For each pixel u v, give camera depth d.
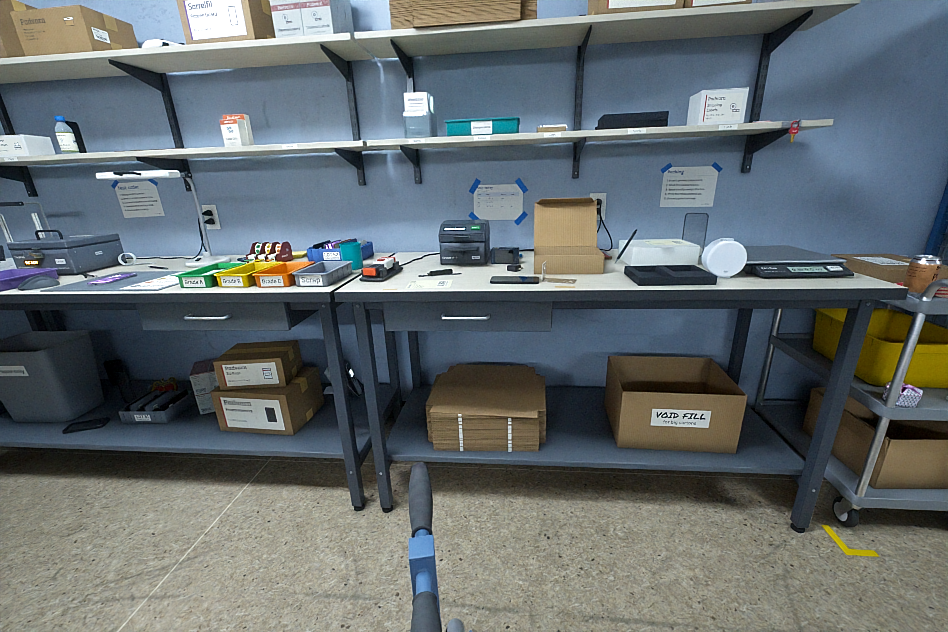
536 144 1.725
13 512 1.662
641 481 1.711
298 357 1.854
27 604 1.287
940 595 1.220
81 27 1.497
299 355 1.867
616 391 1.588
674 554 1.380
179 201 1.955
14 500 1.727
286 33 1.464
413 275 1.438
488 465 1.838
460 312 1.272
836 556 1.353
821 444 1.325
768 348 1.857
